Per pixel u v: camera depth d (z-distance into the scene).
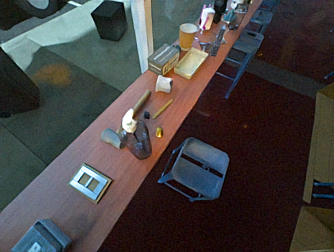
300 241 1.224
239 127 1.759
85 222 0.399
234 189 1.415
